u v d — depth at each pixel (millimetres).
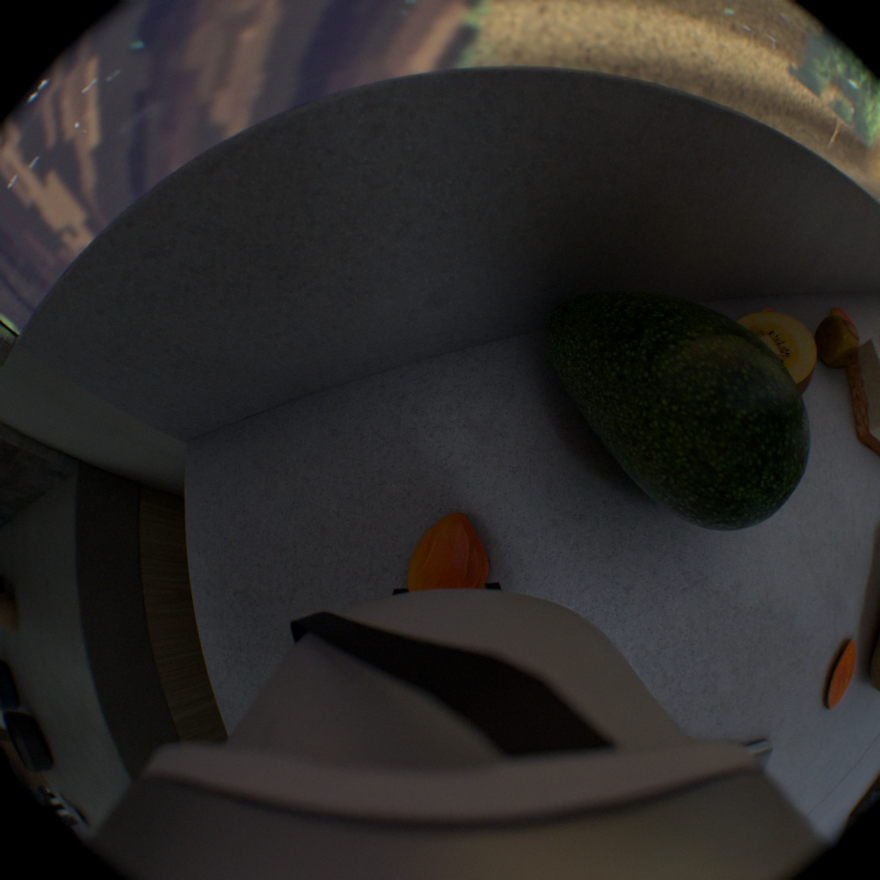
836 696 59
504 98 53
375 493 136
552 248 107
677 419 74
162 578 232
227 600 124
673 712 91
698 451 70
